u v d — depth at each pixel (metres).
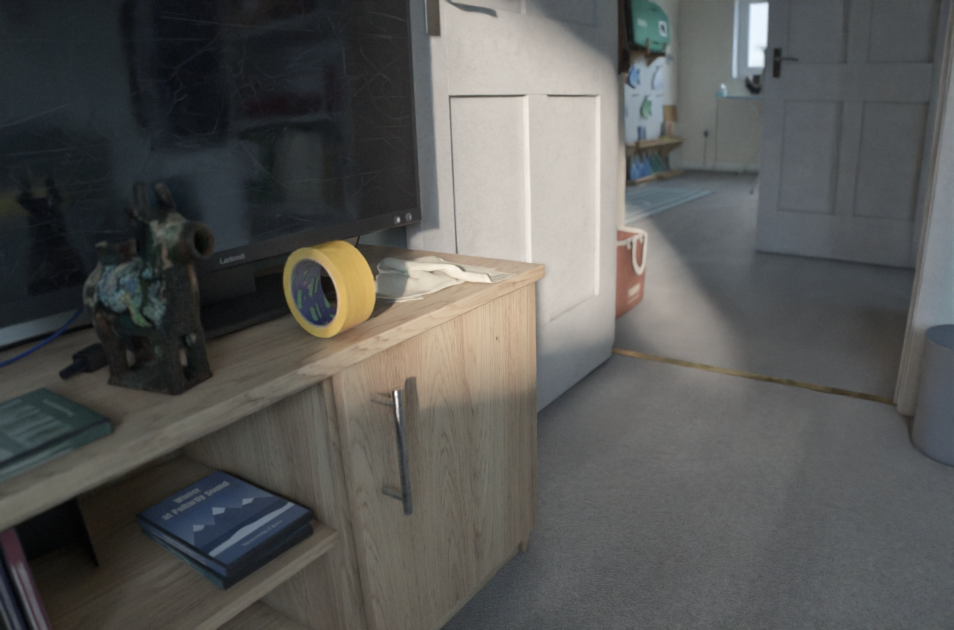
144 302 0.577
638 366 2.079
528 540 1.233
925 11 2.793
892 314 2.479
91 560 0.745
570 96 1.697
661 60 7.250
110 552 0.760
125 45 0.667
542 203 1.632
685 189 6.085
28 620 0.520
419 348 0.842
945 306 1.561
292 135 0.868
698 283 2.981
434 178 1.271
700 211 4.901
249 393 0.615
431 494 0.911
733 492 1.386
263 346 0.732
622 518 1.320
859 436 1.582
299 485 0.829
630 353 2.179
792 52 3.168
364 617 0.857
